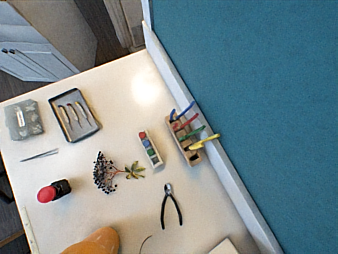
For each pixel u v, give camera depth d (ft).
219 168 1.117
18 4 2.224
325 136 0.361
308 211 0.537
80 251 0.727
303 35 0.307
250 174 0.820
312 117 0.368
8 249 3.359
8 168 1.128
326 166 0.394
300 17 0.297
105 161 1.134
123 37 4.492
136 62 1.454
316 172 0.431
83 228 1.084
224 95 0.686
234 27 0.456
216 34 0.544
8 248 3.364
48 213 1.084
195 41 0.697
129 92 1.372
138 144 1.267
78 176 1.162
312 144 0.401
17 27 2.472
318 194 0.461
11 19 2.322
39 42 2.815
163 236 1.122
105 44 4.872
